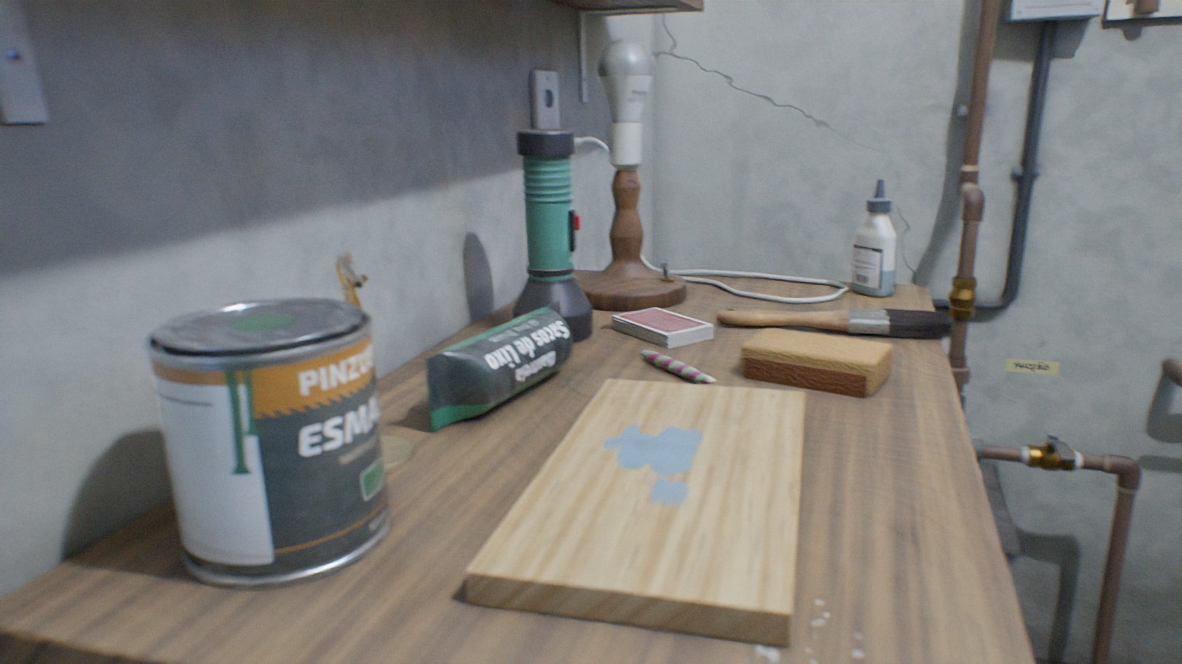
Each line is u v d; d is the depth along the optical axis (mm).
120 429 475
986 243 1487
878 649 359
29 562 430
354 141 669
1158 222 1402
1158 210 1398
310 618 388
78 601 406
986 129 1437
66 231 436
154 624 387
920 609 386
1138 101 1364
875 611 385
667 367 717
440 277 820
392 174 725
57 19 425
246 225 559
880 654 356
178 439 398
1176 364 1422
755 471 486
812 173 1540
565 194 783
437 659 358
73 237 440
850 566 421
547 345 668
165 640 375
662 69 1568
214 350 385
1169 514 1524
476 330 856
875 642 364
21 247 414
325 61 628
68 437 445
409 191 754
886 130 1483
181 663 361
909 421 603
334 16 635
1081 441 1533
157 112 485
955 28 1409
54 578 427
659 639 368
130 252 474
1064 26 1365
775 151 1548
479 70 872
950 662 351
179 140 501
